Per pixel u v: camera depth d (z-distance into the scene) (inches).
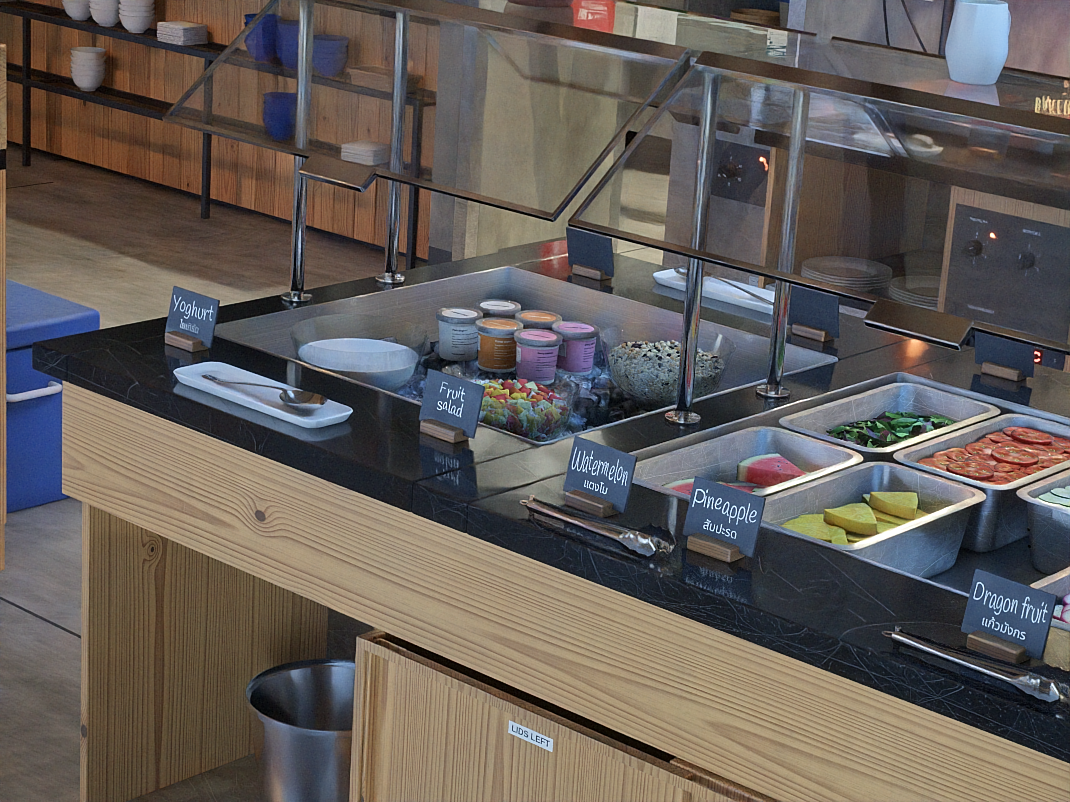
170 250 290.15
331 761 129.67
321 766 129.82
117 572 133.97
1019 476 117.99
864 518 110.99
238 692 143.82
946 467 118.27
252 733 133.09
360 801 118.06
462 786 112.76
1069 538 112.96
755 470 117.97
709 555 102.51
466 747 112.09
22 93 329.05
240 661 143.29
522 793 110.08
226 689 142.96
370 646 115.12
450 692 112.16
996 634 94.12
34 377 196.15
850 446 119.83
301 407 117.05
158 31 307.55
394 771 115.87
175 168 319.99
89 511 131.30
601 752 105.90
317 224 302.96
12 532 194.10
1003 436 124.71
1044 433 124.83
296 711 137.75
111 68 325.48
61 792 150.42
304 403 118.72
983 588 94.59
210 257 288.05
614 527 103.93
